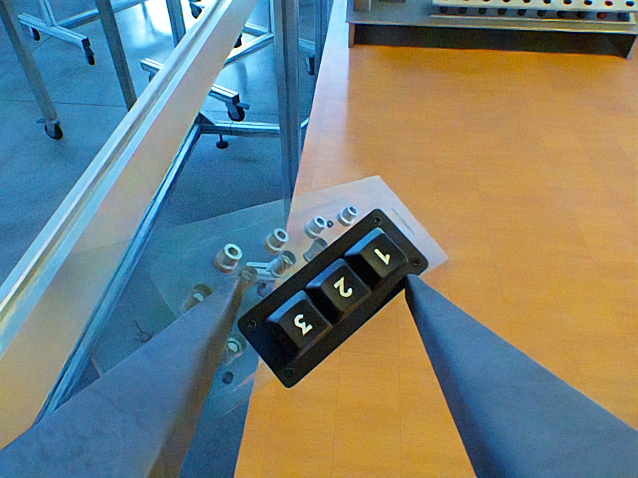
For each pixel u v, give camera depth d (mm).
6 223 1607
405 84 648
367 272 177
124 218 279
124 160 278
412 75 667
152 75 2203
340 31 777
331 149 539
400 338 362
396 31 776
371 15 698
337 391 331
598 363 346
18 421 199
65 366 1112
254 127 1841
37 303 205
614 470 85
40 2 2356
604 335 363
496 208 467
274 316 171
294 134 998
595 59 701
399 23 691
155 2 3095
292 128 988
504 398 106
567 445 91
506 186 491
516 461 88
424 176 503
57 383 1083
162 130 324
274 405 324
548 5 659
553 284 399
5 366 189
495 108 602
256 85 2293
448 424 314
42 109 1848
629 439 92
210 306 160
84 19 2574
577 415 100
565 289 395
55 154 1891
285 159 1044
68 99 2201
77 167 1829
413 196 480
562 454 89
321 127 572
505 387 110
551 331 366
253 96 2217
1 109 2138
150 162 309
